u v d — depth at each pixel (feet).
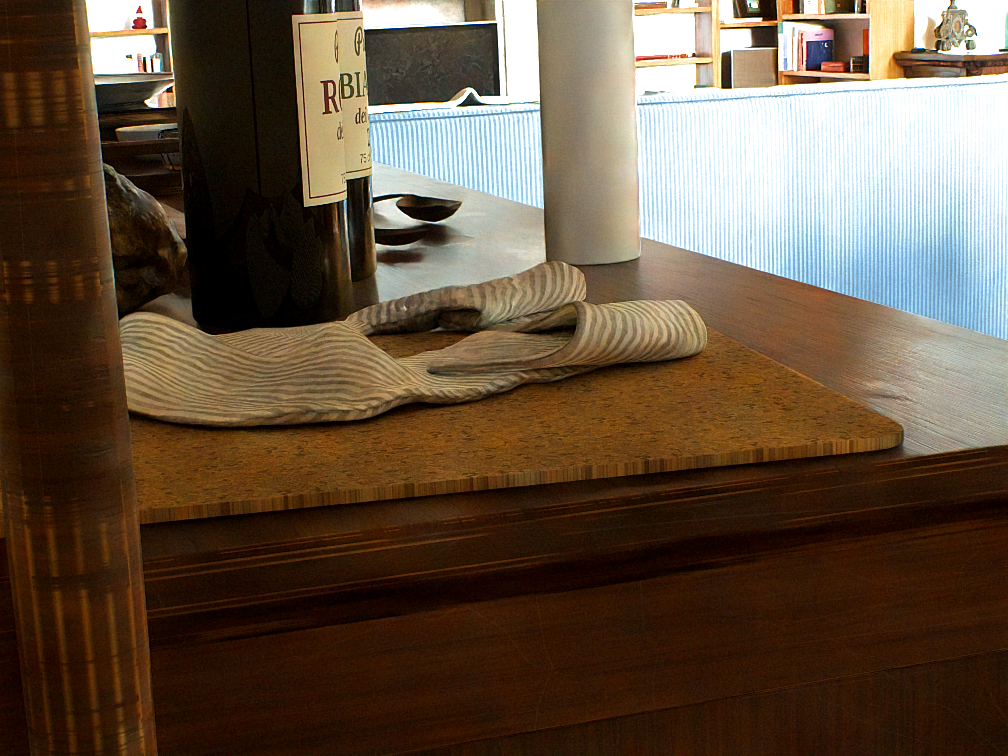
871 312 2.631
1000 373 2.188
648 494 1.735
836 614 1.890
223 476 1.805
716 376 2.170
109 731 1.337
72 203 1.264
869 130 15.354
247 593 1.616
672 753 1.884
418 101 26.180
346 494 1.735
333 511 1.719
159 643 1.653
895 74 24.765
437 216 3.855
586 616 1.799
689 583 1.829
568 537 1.704
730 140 14.954
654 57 27.990
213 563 1.603
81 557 1.304
